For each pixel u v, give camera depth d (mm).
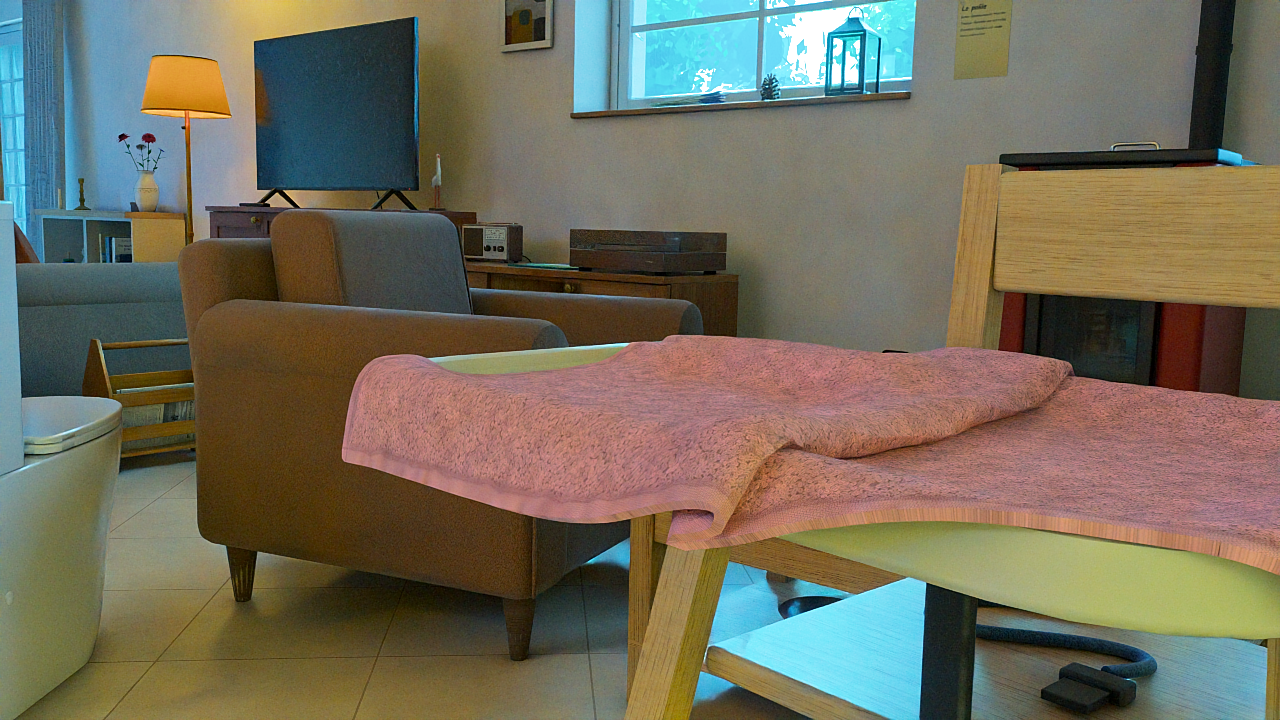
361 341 2071
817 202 3804
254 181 6064
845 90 3701
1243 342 2997
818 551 1644
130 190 6975
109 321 3662
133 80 6837
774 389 591
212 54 6235
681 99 4427
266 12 5862
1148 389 537
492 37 4777
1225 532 281
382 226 2463
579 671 2033
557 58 4540
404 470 513
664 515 1831
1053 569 294
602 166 4426
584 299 2680
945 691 594
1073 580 291
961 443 462
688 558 707
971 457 433
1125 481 398
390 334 2051
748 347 710
